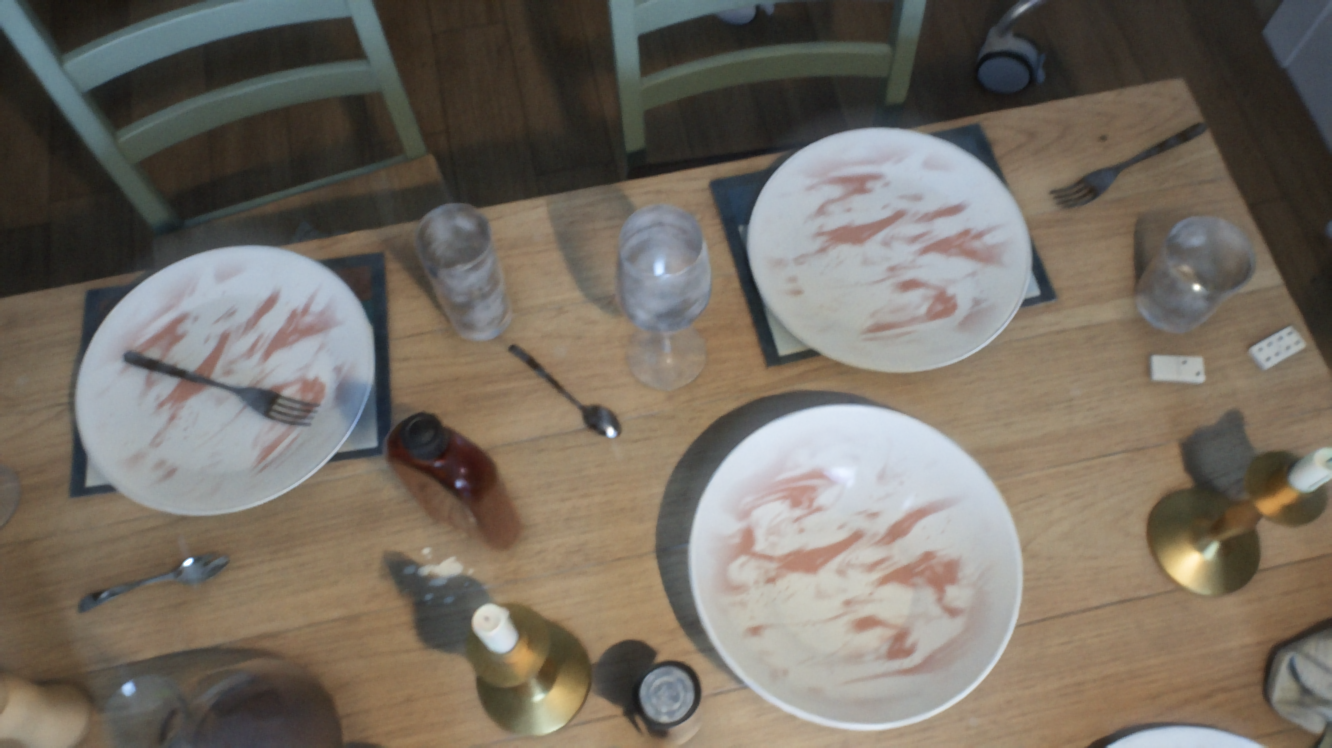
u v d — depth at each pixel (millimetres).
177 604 972
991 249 1089
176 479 1000
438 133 2094
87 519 1004
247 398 1025
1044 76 2134
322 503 1008
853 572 966
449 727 927
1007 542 891
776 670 890
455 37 2187
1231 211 1123
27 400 1052
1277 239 1983
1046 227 1118
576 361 1063
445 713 932
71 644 958
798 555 973
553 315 1083
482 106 2119
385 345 1066
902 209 1115
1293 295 1937
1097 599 965
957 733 921
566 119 2104
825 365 1058
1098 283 1091
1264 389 1044
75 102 1269
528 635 806
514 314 1084
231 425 1027
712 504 911
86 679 946
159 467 1006
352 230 1474
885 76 1420
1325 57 2026
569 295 1092
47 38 1216
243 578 980
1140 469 1013
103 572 984
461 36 2188
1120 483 1008
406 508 1005
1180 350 1061
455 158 2071
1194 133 1159
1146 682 937
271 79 1372
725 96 2122
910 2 1307
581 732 925
